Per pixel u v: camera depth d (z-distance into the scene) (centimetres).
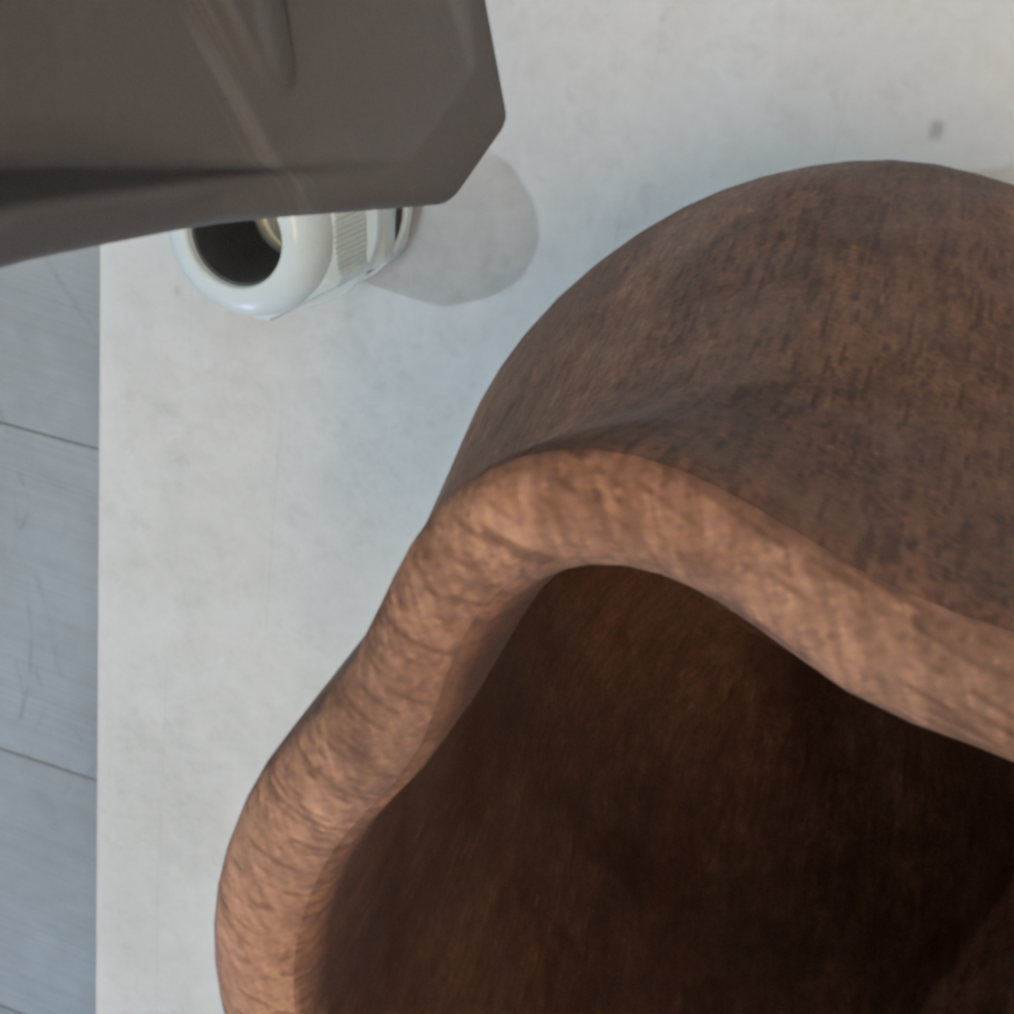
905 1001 19.1
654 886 21.0
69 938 177.2
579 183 26.6
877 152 24.7
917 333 13.4
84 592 153.3
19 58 8.1
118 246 30.3
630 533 9.2
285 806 11.2
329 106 10.8
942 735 25.3
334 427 30.4
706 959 19.9
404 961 14.9
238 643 33.7
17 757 166.9
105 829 37.7
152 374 31.4
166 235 29.8
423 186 12.5
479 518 9.5
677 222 18.4
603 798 22.0
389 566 31.5
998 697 8.9
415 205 12.6
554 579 23.5
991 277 14.9
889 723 26.0
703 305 14.6
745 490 9.2
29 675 160.9
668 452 9.3
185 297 30.3
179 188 9.1
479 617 10.0
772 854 23.0
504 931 17.4
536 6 25.5
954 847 22.6
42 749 165.1
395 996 14.6
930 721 9.2
